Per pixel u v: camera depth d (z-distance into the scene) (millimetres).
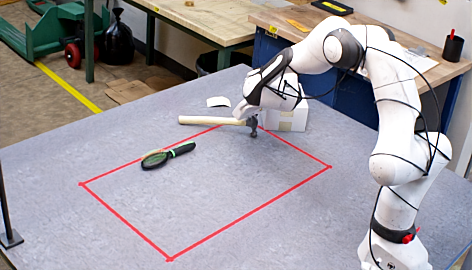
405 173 1397
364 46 1474
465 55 2565
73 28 4368
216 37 2857
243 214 1758
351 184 1939
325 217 1779
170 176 1886
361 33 1494
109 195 1771
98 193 1774
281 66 1707
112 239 1607
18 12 5109
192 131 2131
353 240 1697
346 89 2596
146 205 1749
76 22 4095
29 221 1628
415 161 1406
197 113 2244
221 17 3078
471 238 1741
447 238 1734
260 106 2036
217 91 2412
